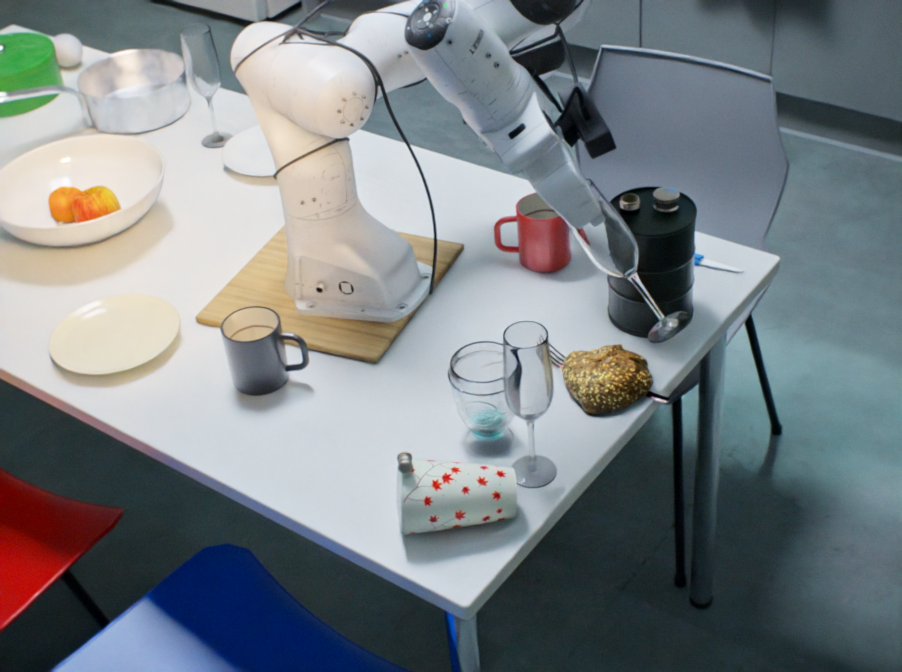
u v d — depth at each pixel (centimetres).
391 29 183.6
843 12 336.2
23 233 206.8
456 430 173.8
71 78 268.4
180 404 182.7
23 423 297.4
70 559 195.9
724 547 251.1
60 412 299.5
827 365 290.8
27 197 222.5
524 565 251.6
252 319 184.2
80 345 194.4
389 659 236.4
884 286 311.9
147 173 223.7
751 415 279.9
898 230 329.7
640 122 248.7
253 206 222.9
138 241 217.1
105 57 256.4
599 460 167.3
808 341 298.0
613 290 185.2
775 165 235.4
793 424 276.7
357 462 170.4
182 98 249.5
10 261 215.4
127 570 258.9
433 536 159.0
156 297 200.2
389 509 163.2
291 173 185.4
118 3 485.5
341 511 163.6
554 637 237.3
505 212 215.1
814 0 339.3
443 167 228.1
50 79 258.9
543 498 162.6
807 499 259.3
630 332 186.5
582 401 173.8
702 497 223.8
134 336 195.2
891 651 229.0
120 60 258.1
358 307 193.7
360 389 182.1
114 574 258.3
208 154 238.5
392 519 161.8
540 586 247.1
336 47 176.7
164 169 216.0
